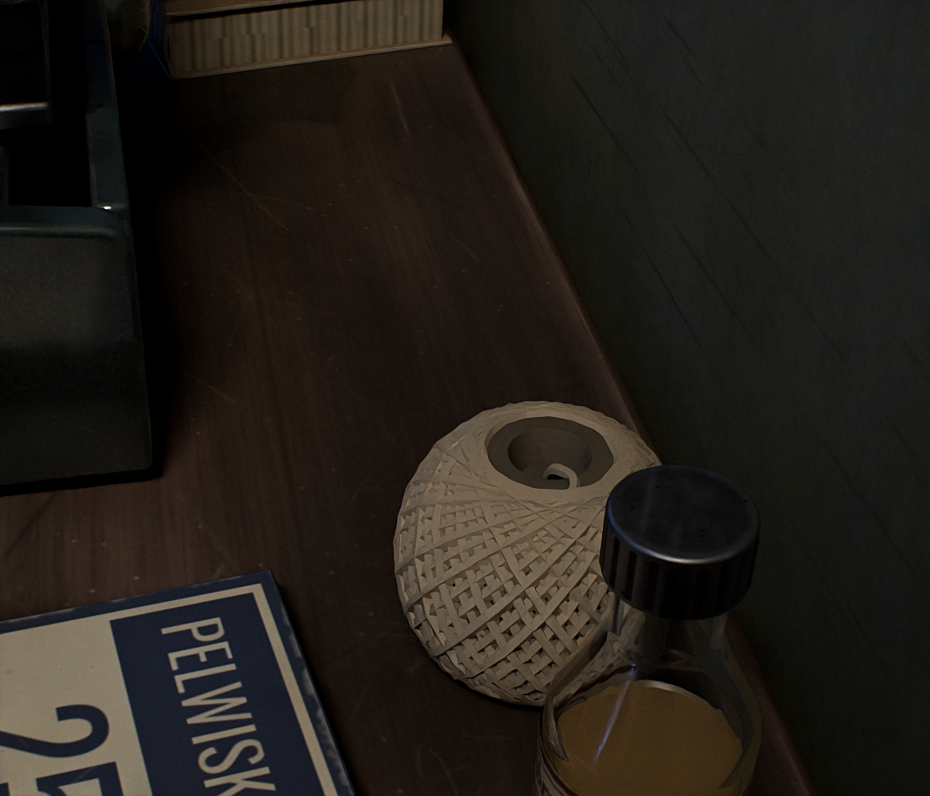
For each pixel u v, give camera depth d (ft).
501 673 1.179
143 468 1.432
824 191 1.258
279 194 1.927
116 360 1.359
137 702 1.180
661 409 1.729
